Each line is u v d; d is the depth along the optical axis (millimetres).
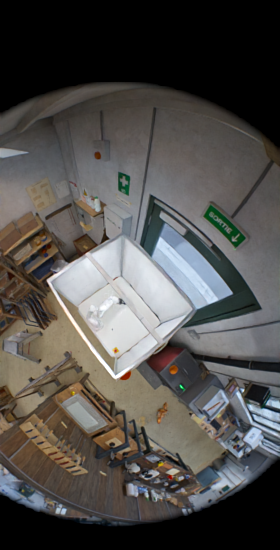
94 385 2335
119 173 728
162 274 1017
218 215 429
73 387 1665
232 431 1180
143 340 1565
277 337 425
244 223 361
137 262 1323
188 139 221
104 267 1479
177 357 1567
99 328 1699
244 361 748
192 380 1472
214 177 315
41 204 1455
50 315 2405
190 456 1621
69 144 644
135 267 1445
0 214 1096
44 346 2523
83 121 334
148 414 2146
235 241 439
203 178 363
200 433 1877
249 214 308
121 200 991
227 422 1357
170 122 171
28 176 929
